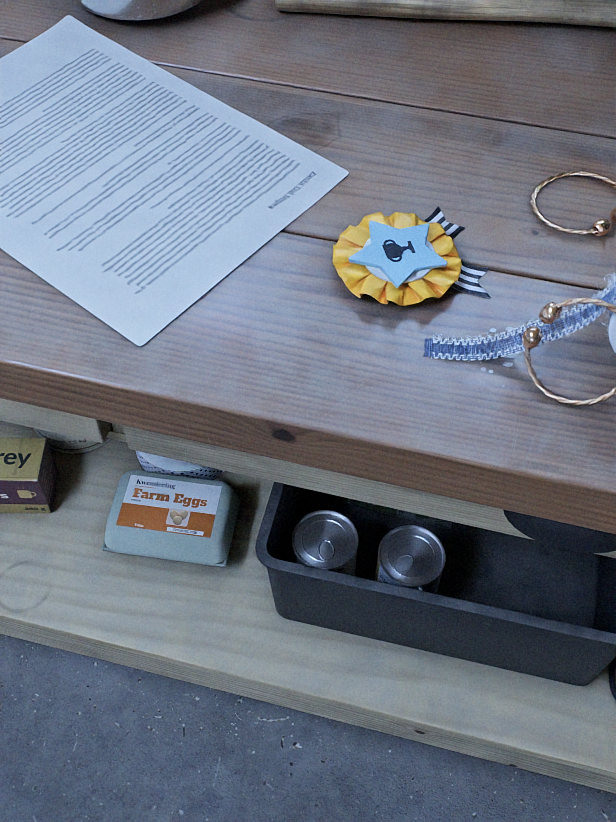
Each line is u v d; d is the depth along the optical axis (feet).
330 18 2.642
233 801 4.223
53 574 3.961
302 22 2.631
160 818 4.183
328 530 3.665
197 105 2.421
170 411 1.943
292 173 2.275
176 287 2.065
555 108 2.420
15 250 2.127
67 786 4.259
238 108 2.419
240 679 3.744
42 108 2.414
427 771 4.298
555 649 3.432
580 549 2.146
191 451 2.415
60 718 4.431
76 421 2.441
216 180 2.263
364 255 2.045
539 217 2.178
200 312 2.031
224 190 2.243
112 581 3.943
